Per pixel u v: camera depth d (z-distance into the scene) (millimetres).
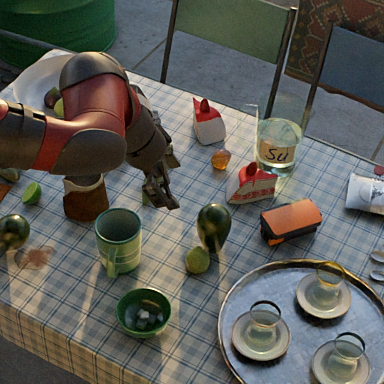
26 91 1657
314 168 1558
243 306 1329
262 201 1493
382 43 1749
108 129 897
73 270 1376
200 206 1481
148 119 1051
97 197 1403
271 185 1467
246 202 1485
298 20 1899
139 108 1023
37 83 1682
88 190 1378
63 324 1301
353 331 1300
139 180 1523
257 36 1920
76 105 913
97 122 889
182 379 1239
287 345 1260
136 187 1510
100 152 889
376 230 1453
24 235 1330
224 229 1331
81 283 1357
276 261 1369
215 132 1580
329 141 2708
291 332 1297
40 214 1461
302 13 1878
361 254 1413
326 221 1464
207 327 1304
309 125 2761
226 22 1944
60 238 1423
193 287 1357
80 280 1362
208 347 1278
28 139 833
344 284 1343
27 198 1453
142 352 1270
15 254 1396
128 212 1327
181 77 2929
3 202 1481
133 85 1061
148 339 1286
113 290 1349
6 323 1366
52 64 1686
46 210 1468
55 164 872
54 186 1510
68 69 943
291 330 1299
